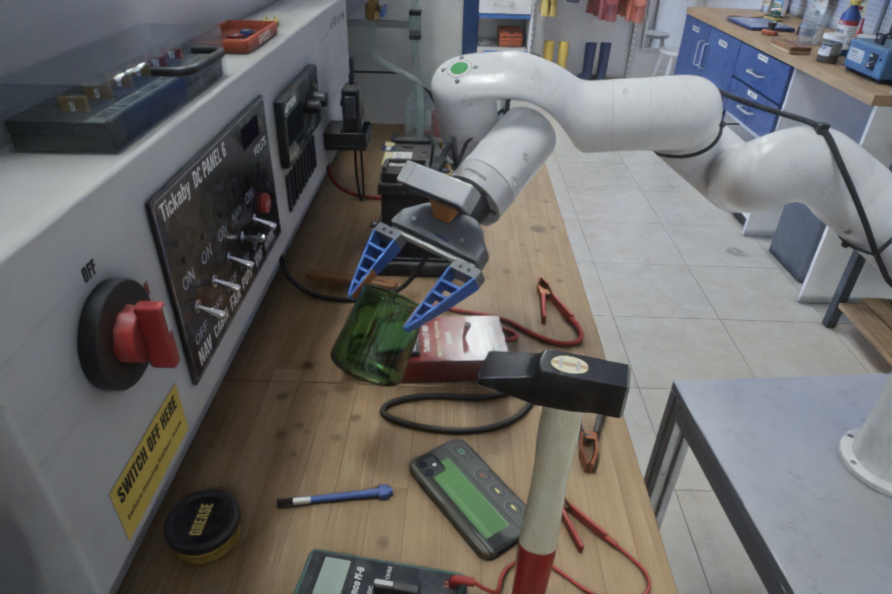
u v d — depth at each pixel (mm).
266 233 701
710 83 686
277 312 1008
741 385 973
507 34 5113
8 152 410
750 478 814
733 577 1556
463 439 780
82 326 355
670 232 3205
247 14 907
